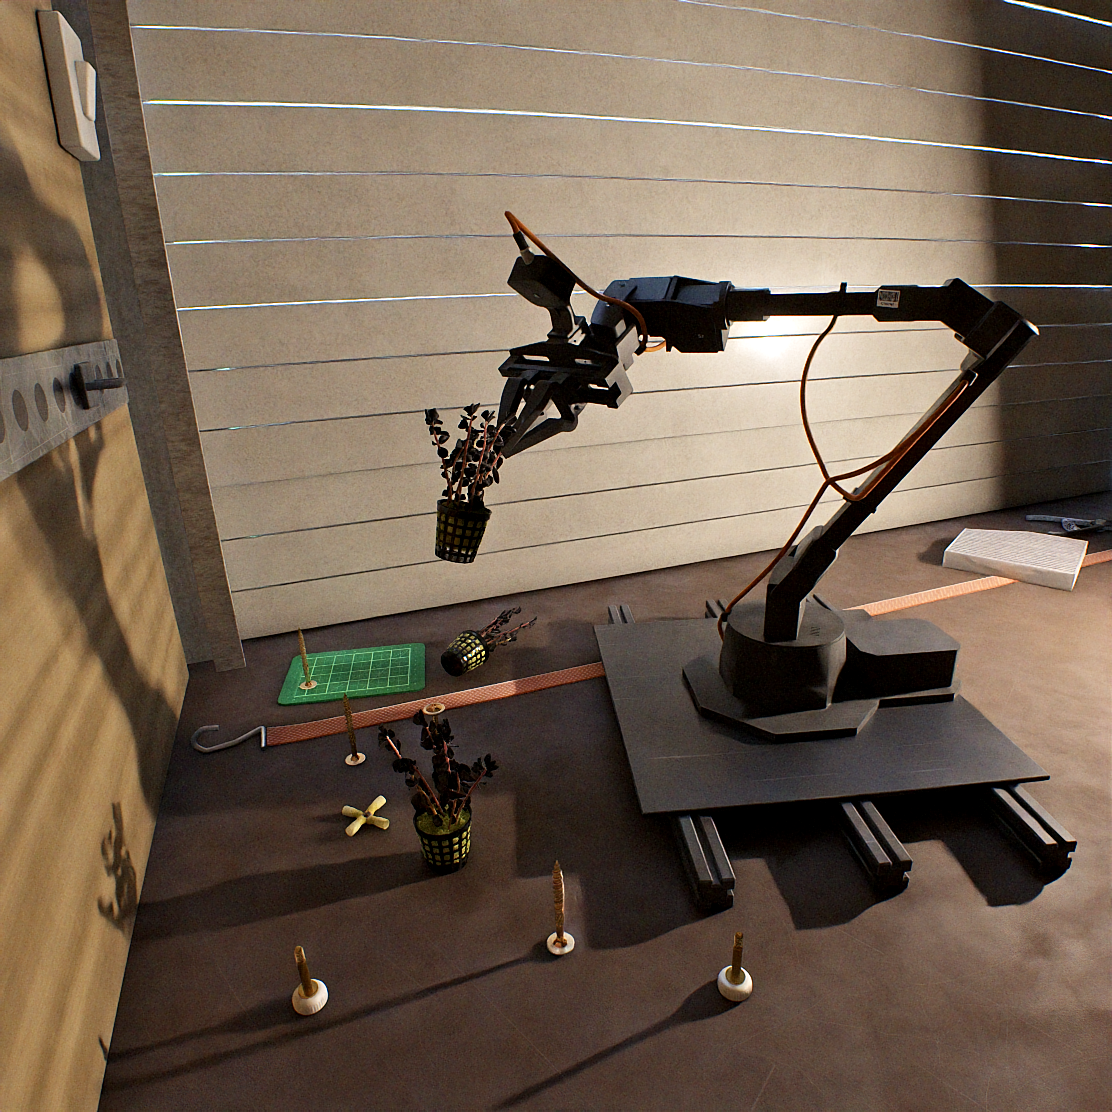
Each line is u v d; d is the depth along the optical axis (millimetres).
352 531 1039
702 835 600
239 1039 461
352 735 741
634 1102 418
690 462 1204
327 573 1045
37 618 465
